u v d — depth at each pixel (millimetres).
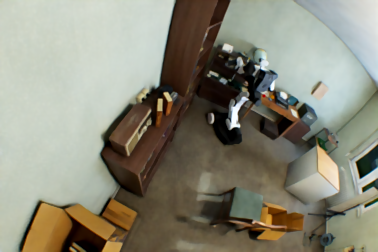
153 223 1430
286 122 2894
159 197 1653
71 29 323
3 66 135
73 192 681
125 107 1026
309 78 2216
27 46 193
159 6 736
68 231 582
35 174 360
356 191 1399
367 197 853
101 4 372
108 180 1200
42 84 314
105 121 836
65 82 419
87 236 684
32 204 331
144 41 832
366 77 1408
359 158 1676
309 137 3131
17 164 259
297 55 2049
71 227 619
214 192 1871
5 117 190
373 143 1363
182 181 1866
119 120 1017
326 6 764
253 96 1810
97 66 562
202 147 2293
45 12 187
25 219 265
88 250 528
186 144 2252
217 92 2791
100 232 562
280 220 1565
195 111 2757
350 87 1795
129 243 1195
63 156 538
